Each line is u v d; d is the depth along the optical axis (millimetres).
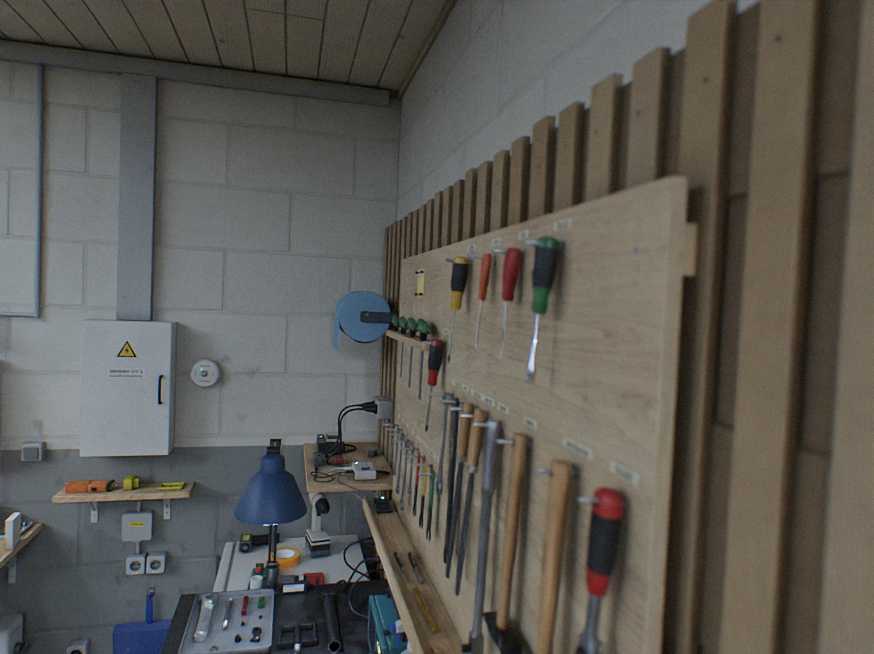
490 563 971
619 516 580
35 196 2180
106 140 2228
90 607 2292
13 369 2190
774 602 460
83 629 2292
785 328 455
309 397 2458
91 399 2149
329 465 2107
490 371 1001
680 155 586
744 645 485
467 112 1520
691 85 573
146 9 1847
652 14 737
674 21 694
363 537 2541
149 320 2258
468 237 1282
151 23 1943
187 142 2297
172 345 2233
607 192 723
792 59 457
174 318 2316
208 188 2323
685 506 562
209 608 1649
